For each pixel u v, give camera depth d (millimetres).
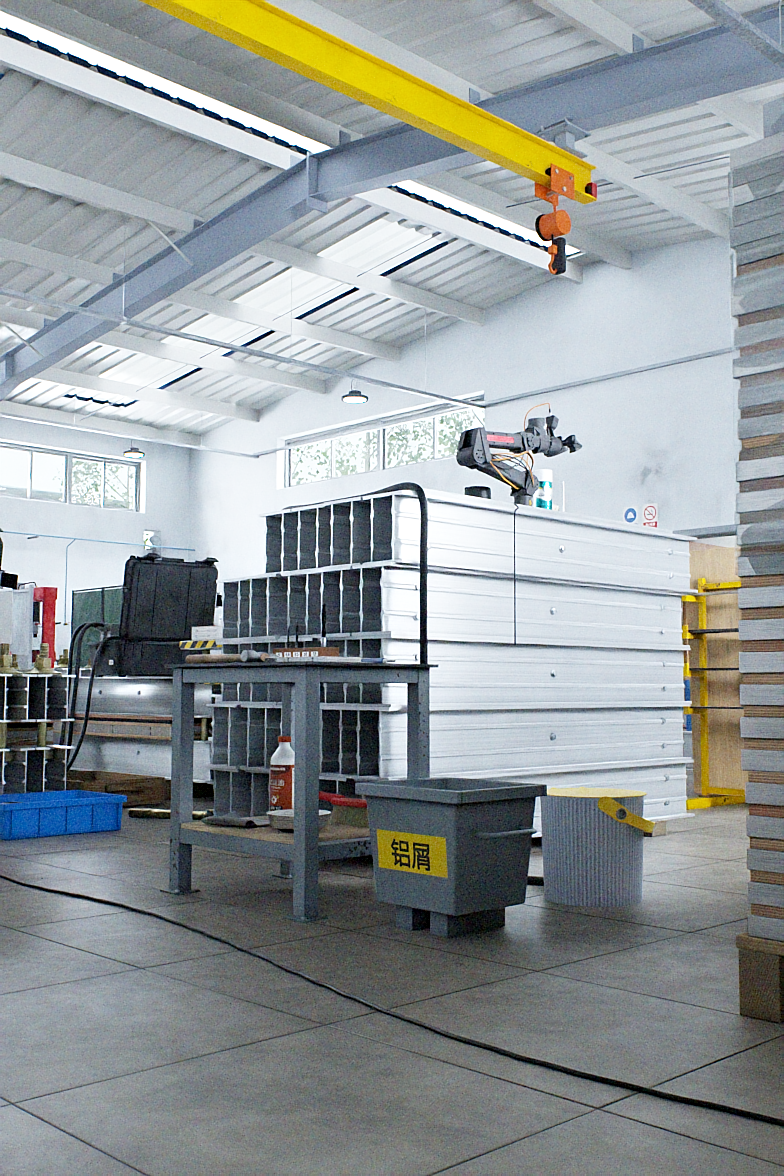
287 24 6801
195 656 3045
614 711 4074
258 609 3784
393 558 3367
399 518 3392
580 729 3938
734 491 12145
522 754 3729
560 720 3869
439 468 15138
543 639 3783
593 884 2795
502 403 14447
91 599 16938
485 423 14625
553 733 3835
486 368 14666
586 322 13613
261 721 3761
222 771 3859
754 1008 1855
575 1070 1577
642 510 12919
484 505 3594
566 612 3927
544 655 3835
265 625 3793
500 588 3705
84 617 17047
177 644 6118
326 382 16814
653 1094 1499
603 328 13438
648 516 12860
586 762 3951
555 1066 1599
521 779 3717
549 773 3814
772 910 1857
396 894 2523
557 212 8332
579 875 2807
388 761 3332
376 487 15951
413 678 2890
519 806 2526
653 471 12852
